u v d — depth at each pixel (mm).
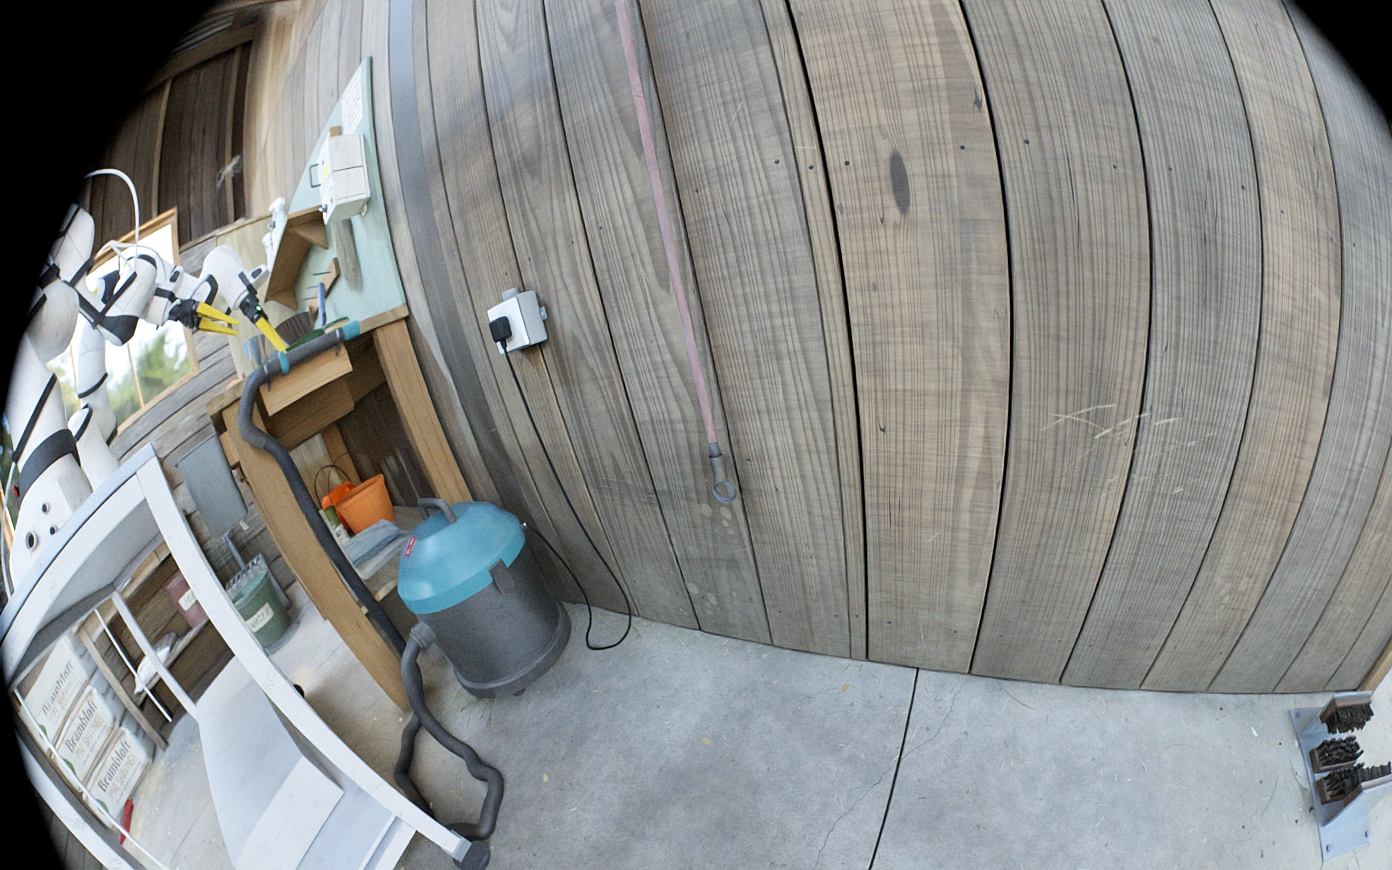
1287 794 267
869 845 522
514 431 831
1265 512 323
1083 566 513
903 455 546
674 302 543
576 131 417
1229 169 147
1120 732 534
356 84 346
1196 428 341
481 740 771
